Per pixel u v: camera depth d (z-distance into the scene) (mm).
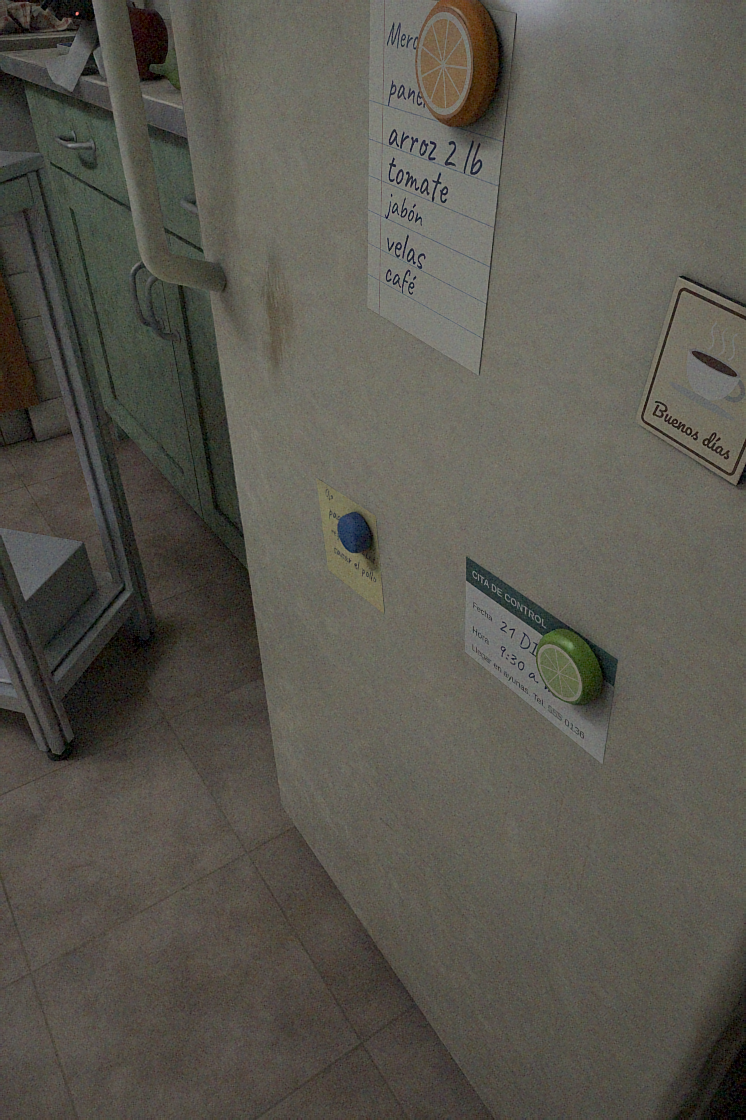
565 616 426
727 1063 559
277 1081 920
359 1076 923
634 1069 533
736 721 350
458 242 393
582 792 471
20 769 1281
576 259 335
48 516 1862
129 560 1383
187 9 545
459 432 449
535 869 553
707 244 283
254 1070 929
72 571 1323
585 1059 590
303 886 1112
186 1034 961
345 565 644
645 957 475
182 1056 942
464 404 436
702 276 289
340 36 416
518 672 483
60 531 1812
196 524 1826
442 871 698
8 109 1746
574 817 488
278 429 664
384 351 485
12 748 1315
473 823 611
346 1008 982
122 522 1356
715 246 281
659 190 292
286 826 1189
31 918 1081
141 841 1173
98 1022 974
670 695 379
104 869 1137
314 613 743
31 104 1654
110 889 1113
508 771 537
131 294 1376
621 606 386
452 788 621
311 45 440
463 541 485
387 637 625
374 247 455
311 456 627
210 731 1337
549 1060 645
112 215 1460
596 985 537
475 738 560
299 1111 896
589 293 336
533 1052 667
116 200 1432
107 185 1424
